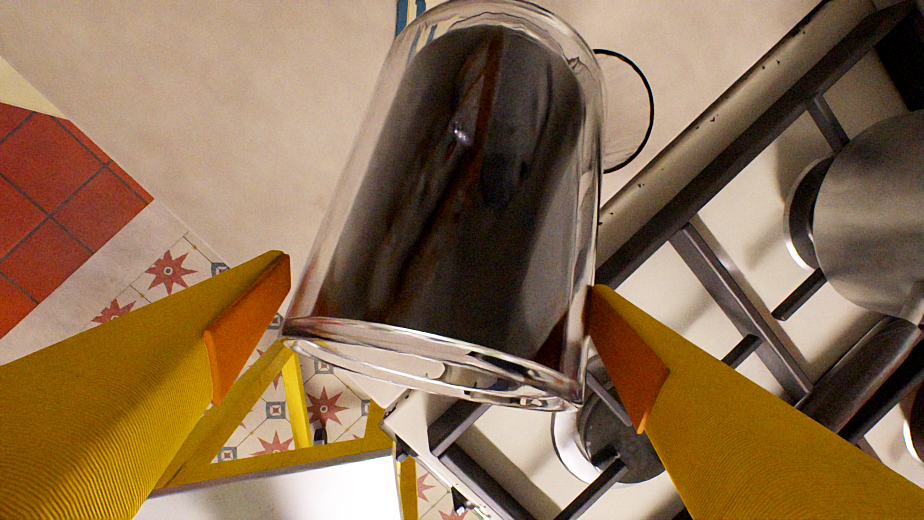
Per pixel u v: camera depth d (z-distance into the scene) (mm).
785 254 371
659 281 356
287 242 296
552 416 358
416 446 344
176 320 60
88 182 1064
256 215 290
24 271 1069
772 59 345
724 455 55
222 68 275
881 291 288
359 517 483
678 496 389
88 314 1101
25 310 1082
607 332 89
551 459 364
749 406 60
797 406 227
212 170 283
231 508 459
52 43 260
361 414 1252
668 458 66
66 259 1080
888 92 364
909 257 258
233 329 68
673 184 346
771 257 369
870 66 358
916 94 355
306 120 287
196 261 1126
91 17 261
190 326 60
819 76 326
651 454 348
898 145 274
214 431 583
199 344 60
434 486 1319
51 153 1043
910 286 266
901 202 259
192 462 521
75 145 1048
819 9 349
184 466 504
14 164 1035
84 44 262
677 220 314
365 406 1250
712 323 369
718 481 55
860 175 288
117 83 268
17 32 256
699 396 62
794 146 358
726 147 349
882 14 330
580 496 333
